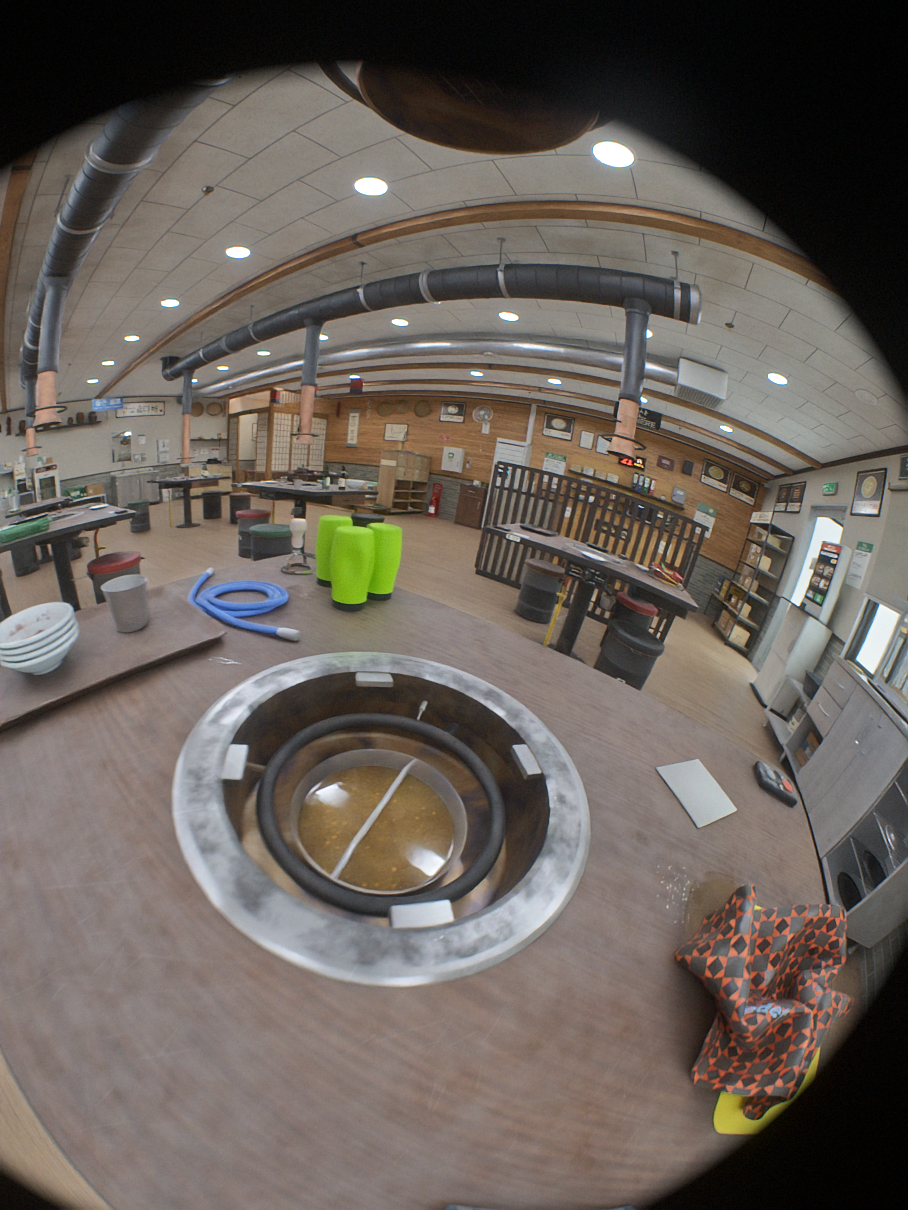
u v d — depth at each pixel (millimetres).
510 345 2385
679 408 2384
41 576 2763
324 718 480
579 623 1909
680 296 599
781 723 1444
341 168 514
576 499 2544
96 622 497
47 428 4329
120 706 346
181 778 278
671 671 2163
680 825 252
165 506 6604
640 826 258
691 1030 87
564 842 248
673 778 306
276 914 194
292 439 7308
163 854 218
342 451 7920
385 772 454
